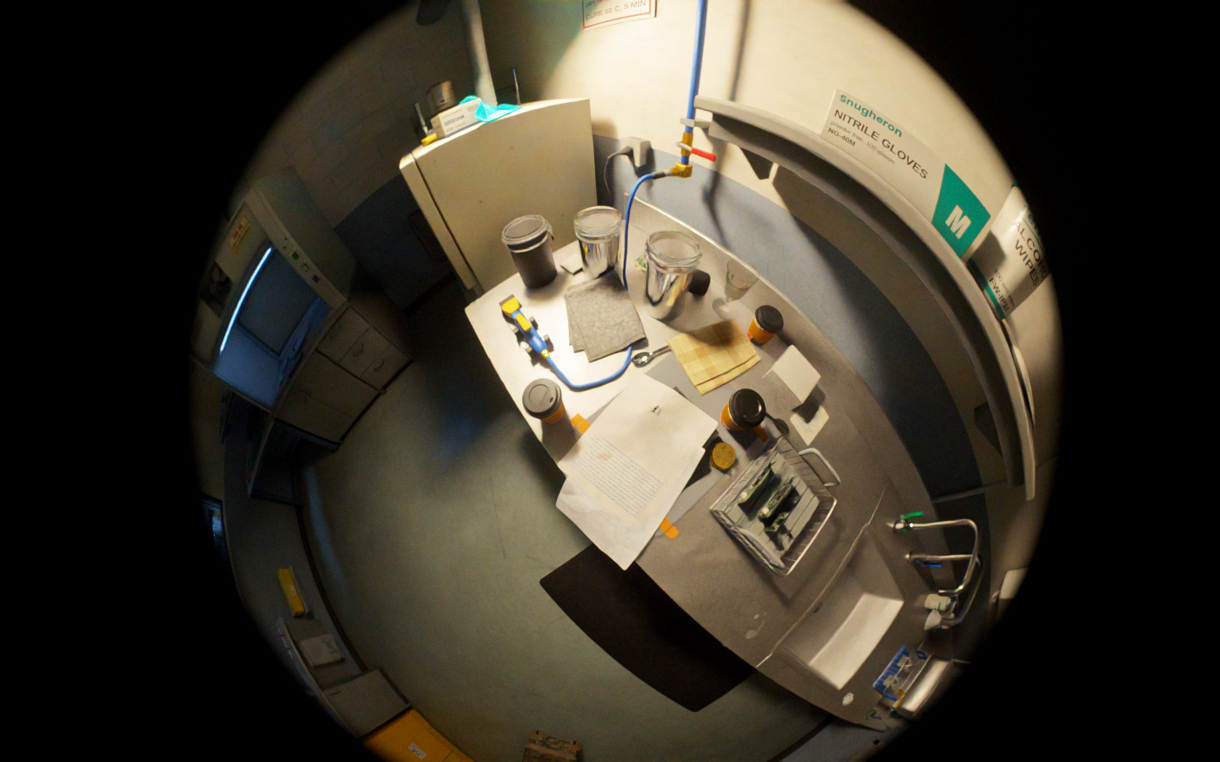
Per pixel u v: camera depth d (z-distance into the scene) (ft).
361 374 3.979
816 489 1.555
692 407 1.708
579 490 1.604
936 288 0.391
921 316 0.816
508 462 4.487
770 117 0.490
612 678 2.743
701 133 1.286
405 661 2.057
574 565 3.751
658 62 0.863
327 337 2.703
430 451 4.494
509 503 4.182
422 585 3.256
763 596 1.260
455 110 0.881
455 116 0.931
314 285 1.903
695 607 1.271
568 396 1.865
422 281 5.673
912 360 1.012
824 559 1.316
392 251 4.252
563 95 1.684
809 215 1.178
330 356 2.968
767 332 1.827
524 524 4.042
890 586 1.100
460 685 2.153
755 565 1.368
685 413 1.701
